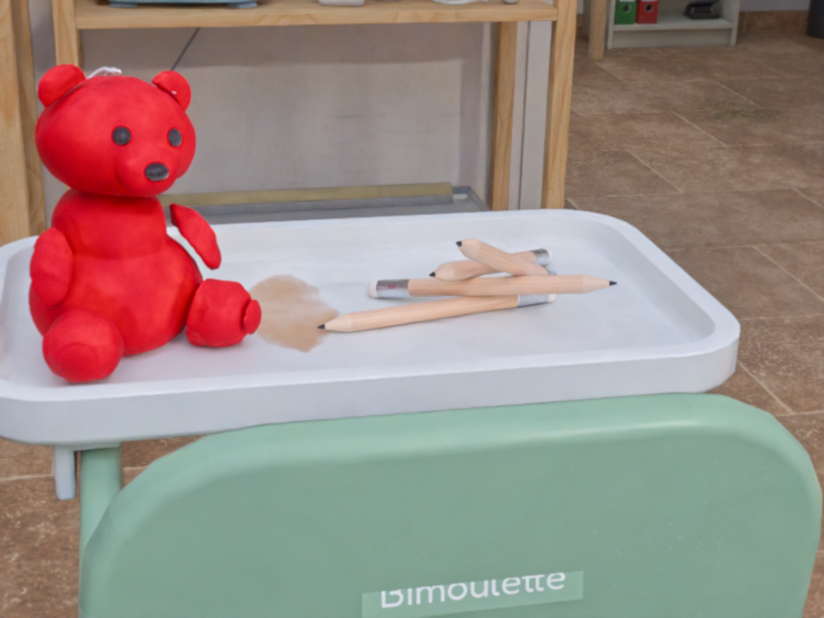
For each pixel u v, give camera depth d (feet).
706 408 1.732
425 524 1.699
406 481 1.659
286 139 9.124
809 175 12.029
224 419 2.233
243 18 7.466
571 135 13.110
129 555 1.628
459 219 3.032
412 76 9.144
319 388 2.249
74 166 2.288
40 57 8.588
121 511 1.620
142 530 1.614
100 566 1.634
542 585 1.786
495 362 2.325
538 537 1.749
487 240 3.060
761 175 11.996
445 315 2.658
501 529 1.729
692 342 2.423
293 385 2.236
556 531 1.750
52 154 2.295
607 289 2.835
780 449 1.764
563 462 1.696
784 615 1.917
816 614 5.859
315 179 9.272
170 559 1.644
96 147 2.270
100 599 1.654
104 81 2.329
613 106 14.226
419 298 2.766
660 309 2.736
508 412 1.694
